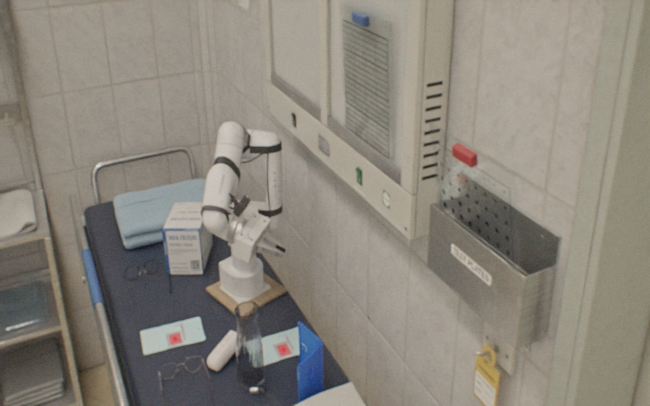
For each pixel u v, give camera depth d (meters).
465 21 1.202
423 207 1.357
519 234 1.159
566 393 1.108
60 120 2.641
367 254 1.764
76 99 2.643
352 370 2.007
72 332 2.982
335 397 1.584
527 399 1.227
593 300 1.015
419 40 1.209
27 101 2.558
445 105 1.291
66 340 2.548
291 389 1.739
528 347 1.191
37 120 2.600
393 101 1.354
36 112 2.588
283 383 1.759
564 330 1.084
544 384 1.173
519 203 1.152
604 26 0.903
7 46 2.460
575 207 1.029
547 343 1.147
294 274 2.361
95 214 2.611
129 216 2.397
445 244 1.262
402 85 1.310
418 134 1.284
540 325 1.124
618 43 0.887
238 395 1.723
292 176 2.202
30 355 2.782
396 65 1.318
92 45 2.601
